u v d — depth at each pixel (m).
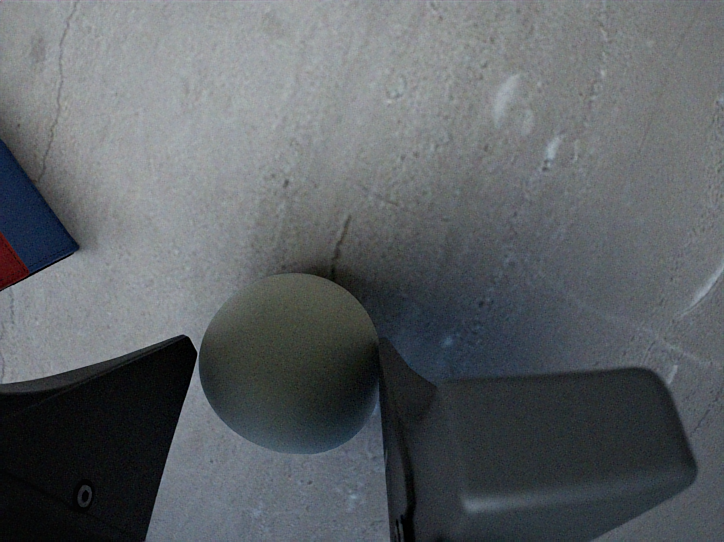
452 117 0.158
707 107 0.150
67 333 0.190
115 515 0.091
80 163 0.164
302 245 0.174
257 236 0.173
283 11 0.146
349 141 0.161
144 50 0.150
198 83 0.154
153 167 0.165
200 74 0.153
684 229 0.168
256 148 0.162
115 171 0.165
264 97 0.156
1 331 0.192
